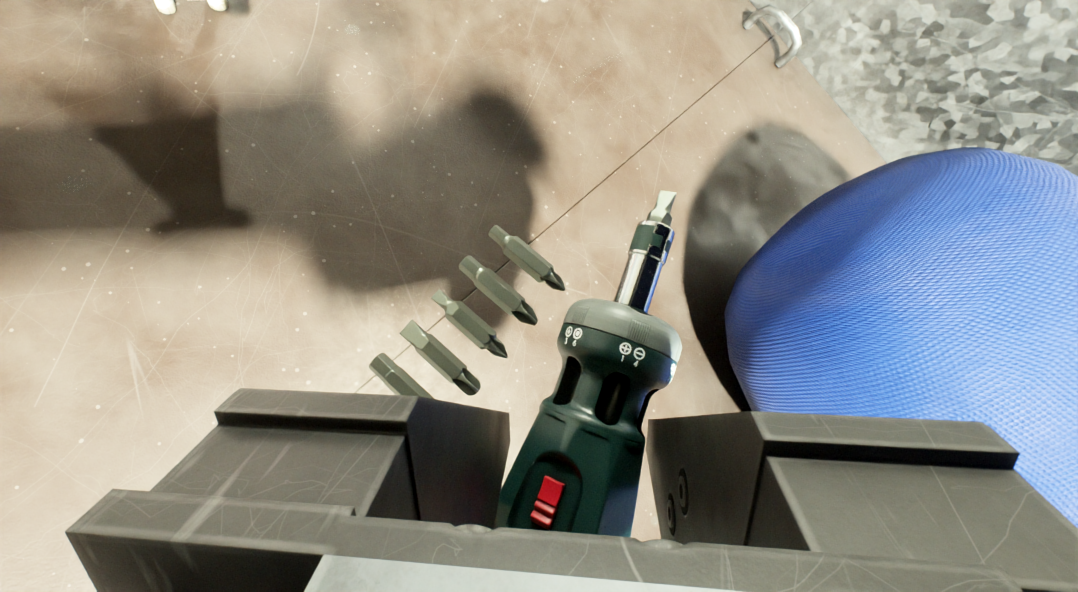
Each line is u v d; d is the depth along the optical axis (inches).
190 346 9.43
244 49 11.26
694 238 14.05
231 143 10.63
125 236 9.55
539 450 5.13
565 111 13.74
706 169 14.88
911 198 9.06
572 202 13.04
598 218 13.17
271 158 10.82
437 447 2.86
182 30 10.92
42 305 8.86
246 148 10.71
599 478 4.86
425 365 10.74
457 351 11.04
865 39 15.97
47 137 9.56
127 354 9.07
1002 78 14.27
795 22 17.06
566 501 4.89
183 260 9.76
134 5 10.72
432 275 11.31
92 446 8.57
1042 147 14.59
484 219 12.09
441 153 12.18
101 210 9.53
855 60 16.52
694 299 13.50
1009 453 2.01
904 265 8.28
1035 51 13.47
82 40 10.20
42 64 9.85
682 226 14.02
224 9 11.30
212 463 2.22
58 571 8.03
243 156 10.64
